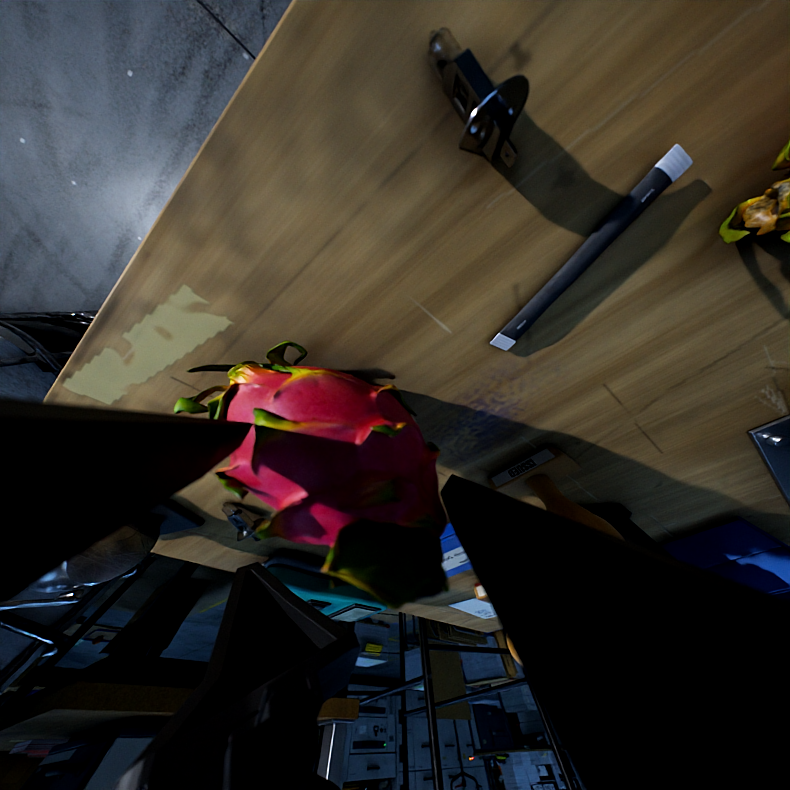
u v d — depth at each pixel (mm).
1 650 543
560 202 94
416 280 107
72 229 727
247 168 85
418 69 75
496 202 93
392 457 66
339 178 88
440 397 141
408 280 107
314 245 99
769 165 91
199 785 51
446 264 104
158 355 121
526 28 72
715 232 102
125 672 535
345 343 121
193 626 2543
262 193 89
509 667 1572
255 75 74
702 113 83
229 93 597
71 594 139
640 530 183
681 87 79
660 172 86
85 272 788
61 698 463
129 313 110
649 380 140
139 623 596
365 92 77
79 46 551
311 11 69
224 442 54
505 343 120
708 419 159
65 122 612
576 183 91
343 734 660
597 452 172
